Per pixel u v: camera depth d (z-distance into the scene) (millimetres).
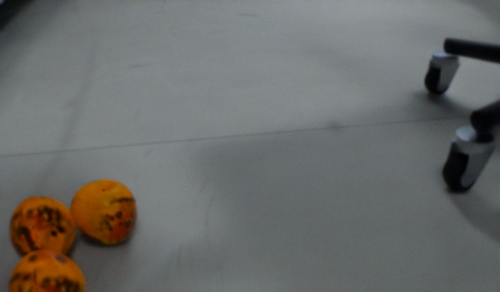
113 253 579
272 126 857
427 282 519
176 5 1669
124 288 527
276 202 665
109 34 1393
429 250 565
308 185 698
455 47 903
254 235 606
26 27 1543
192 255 576
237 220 633
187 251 582
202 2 1693
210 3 1675
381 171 723
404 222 615
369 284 523
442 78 933
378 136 817
